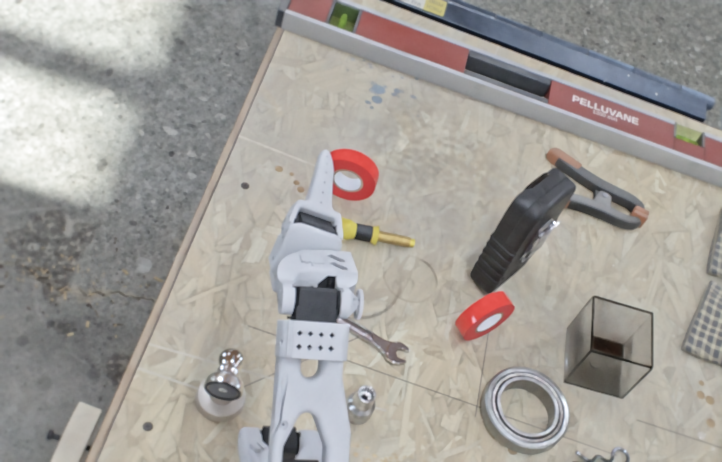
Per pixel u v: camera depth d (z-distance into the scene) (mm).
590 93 1420
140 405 1006
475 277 1196
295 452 872
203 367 1049
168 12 2624
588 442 1139
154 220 2267
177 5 2647
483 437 1102
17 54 2406
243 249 1142
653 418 1183
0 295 2061
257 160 1218
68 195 2236
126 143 2359
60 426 1951
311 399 762
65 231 2185
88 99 2396
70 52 2457
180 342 1057
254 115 1255
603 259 1296
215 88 2531
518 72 1400
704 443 1186
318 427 771
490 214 1281
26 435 1922
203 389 1022
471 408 1118
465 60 1381
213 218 1153
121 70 2473
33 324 2048
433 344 1149
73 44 2473
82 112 2370
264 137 1240
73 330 2066
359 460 1044
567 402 1160
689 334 1247
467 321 1121
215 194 1172
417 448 1071
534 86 1413
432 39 1384
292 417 757
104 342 2072
